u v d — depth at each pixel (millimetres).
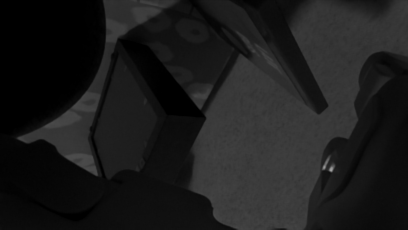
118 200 52
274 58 181
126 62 256
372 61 132
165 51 319
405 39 266
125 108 256
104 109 304
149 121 215
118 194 54
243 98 419
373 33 289
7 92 121
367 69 134
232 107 435
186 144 217
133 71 241
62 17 150
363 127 62
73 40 99
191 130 210
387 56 118
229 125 435
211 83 387
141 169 213
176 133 203
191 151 502
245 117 411
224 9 181
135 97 240
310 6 350
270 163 367
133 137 236
